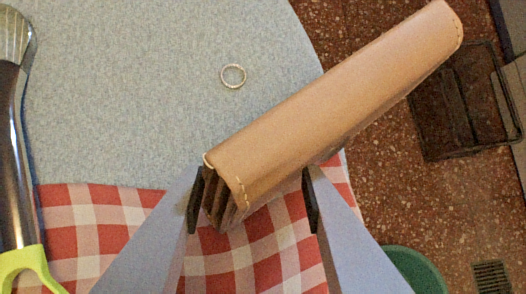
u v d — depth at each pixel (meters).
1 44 0.278
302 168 0.153
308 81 0.313
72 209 0.258
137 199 0.265
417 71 0.152
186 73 0.297
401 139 1.271
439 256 1.197
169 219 0.124
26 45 0.281
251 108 0.299
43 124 0.269
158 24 0.302
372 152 1.242
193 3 0.312
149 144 0.279
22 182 0.241
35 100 0.272
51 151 0.266
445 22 0.155
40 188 0.258
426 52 0.151
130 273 0.101
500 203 1.277
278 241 0.277
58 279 0.247
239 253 0.270
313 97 0.135
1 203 0.234
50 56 0.282
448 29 0.155
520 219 1.275
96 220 0.259
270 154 0.126
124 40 0.294
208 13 0.312
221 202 0.194
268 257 0.273
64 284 0.247
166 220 0.123
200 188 0.149
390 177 1.232
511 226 1.264
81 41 0.288
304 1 1.335
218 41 0.308
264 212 0.280
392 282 0.100
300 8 1.326
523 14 1.267
